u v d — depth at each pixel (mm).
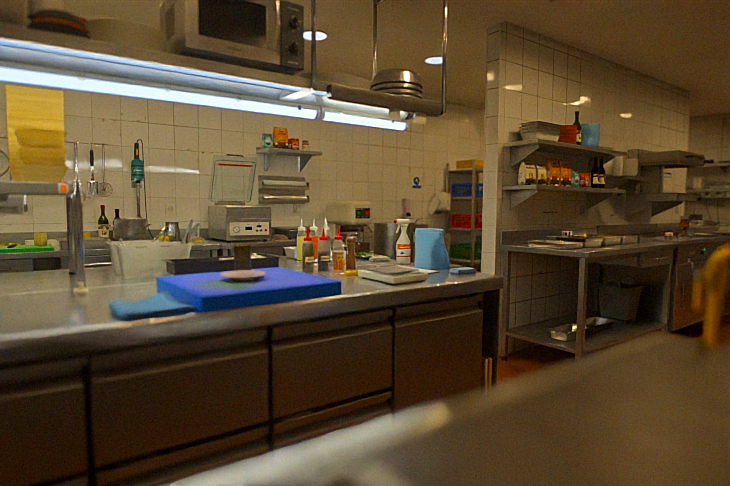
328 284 1738
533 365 3478
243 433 1561
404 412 1977
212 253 3695
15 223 3401
